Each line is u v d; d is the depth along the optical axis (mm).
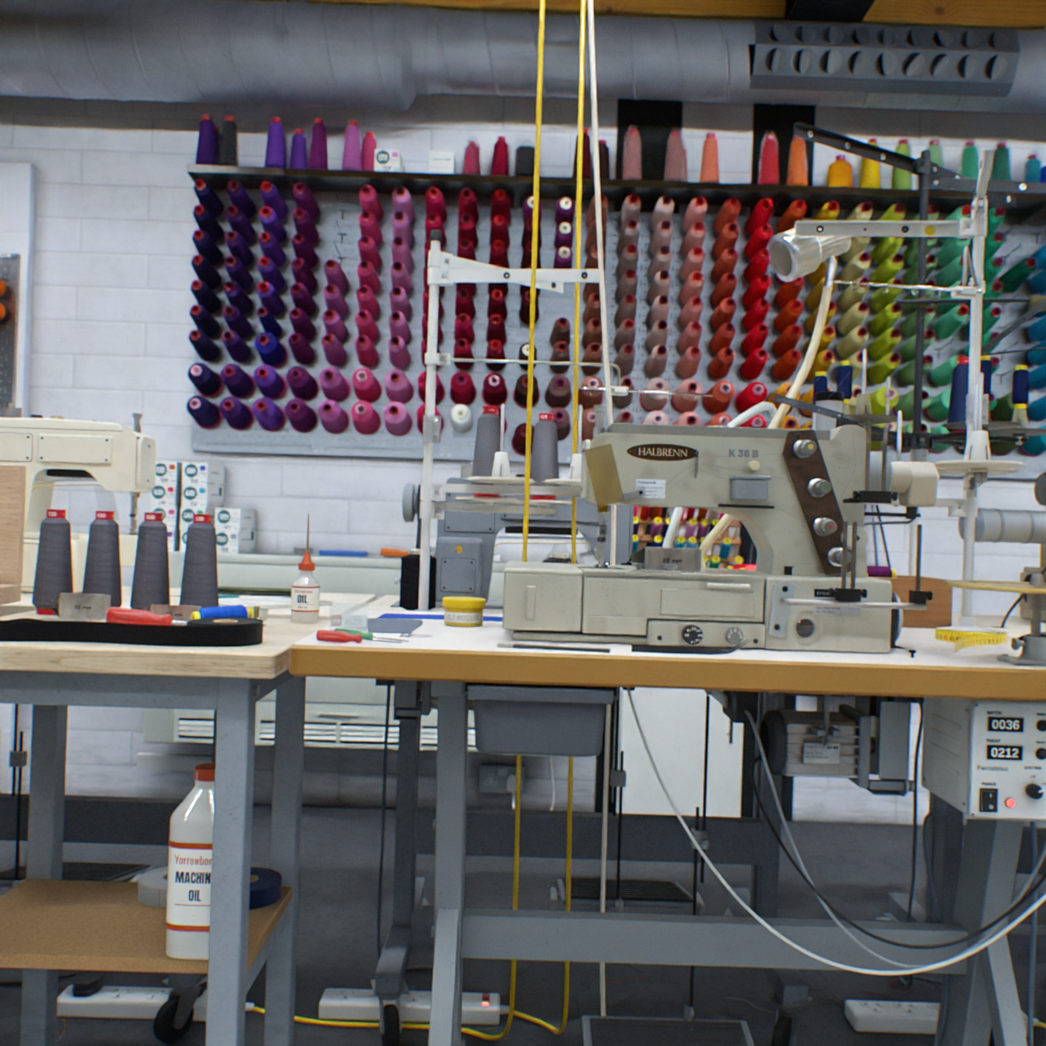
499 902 2453
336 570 3029
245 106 3233
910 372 3117
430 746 3026
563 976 2062
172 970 1298
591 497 1361
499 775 3178
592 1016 1571
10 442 2013
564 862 2760
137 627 1259
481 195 3214
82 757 3223
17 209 3184
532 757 3227
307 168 3233
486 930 1501
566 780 3229
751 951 1502
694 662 1199
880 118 3239
